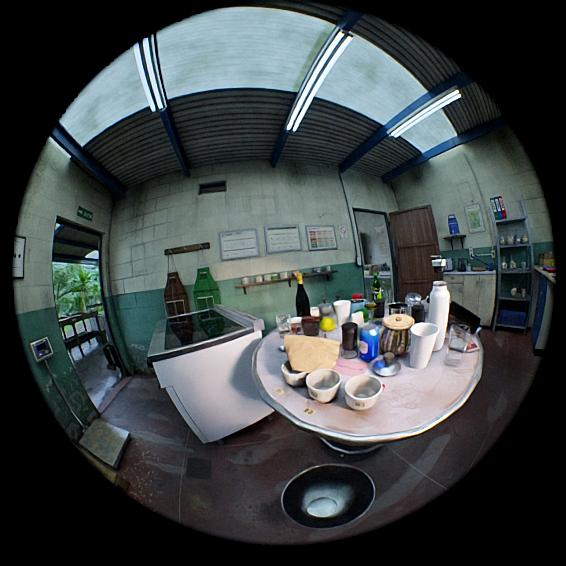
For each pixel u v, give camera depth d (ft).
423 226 6.469
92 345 4.988
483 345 2.102
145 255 4.728
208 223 5.505
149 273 4.790
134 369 4.223
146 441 1.223
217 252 5.616
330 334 2.250
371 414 0.690
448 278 5.118
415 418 0.469
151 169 4.093
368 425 0.603
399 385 0.856
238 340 2.691
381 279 9.753
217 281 5.610
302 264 6.543
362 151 5.308
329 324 2.290
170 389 1.701
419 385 0.739
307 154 6.117
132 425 1.474
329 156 6.371
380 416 0.639
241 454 1.824
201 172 5.338
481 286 3.137
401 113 2.551
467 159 2.515
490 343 1.831
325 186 6.944
